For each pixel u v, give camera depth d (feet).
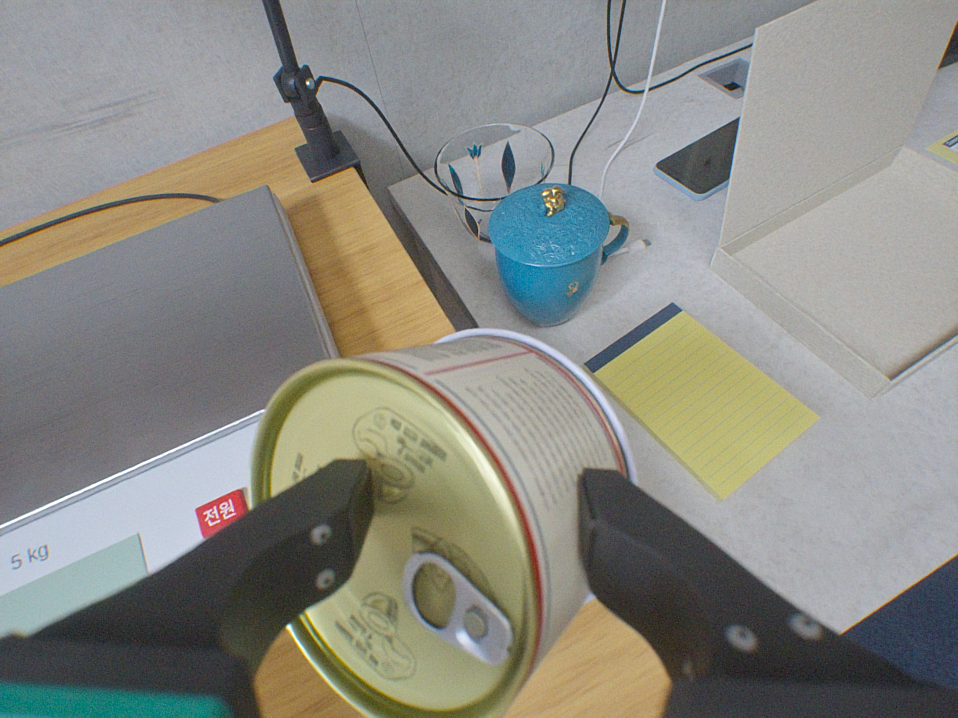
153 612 0.270
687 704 0.198
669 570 0.315
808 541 1.127
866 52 1.289
